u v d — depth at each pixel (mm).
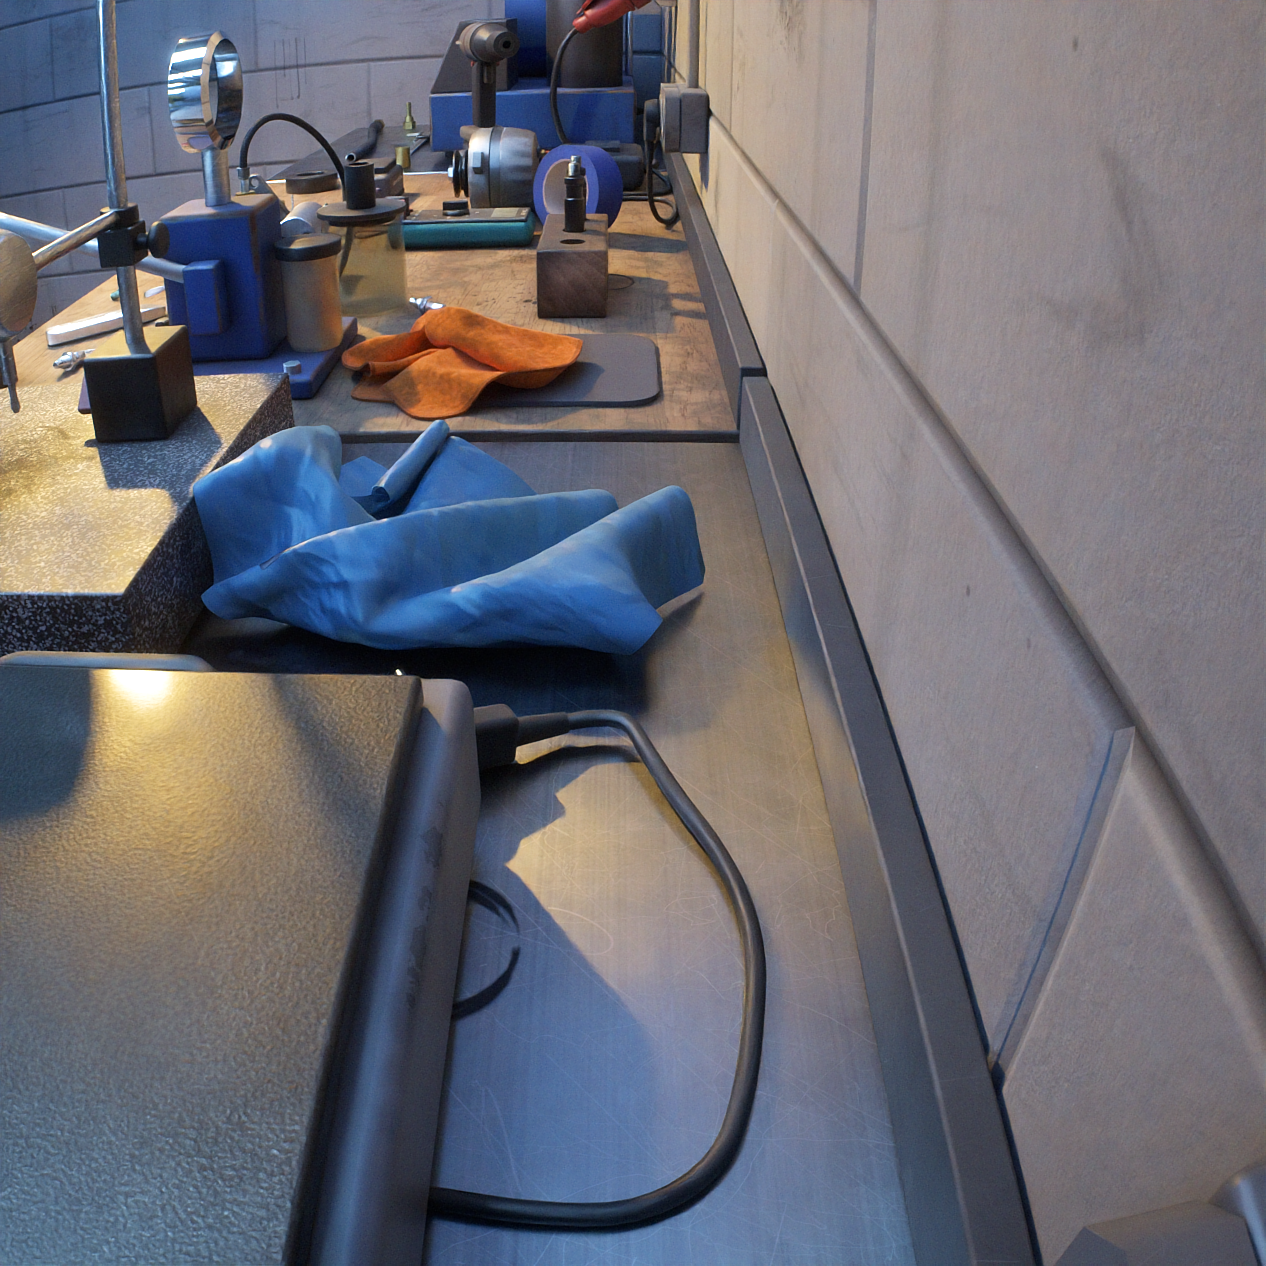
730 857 423
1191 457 192
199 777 335
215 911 286
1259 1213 98
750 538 667
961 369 340
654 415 839
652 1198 293
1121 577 226
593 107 1966
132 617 486
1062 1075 239
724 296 952
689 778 475
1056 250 255
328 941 279
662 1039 355
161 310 1095
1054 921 261
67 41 2421
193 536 565
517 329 914
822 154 558
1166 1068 186
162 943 274
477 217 1323
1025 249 277
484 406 855
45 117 2525
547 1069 344
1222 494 181
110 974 262
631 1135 321
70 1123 219
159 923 280
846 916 404
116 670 385
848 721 427
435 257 1294
